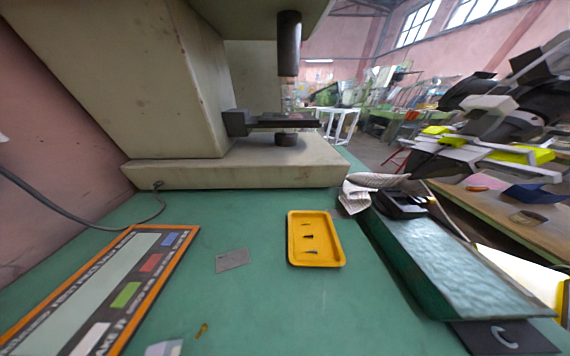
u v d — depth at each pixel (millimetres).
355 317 171
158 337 157
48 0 180
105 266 212
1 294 191
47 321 161
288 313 174
